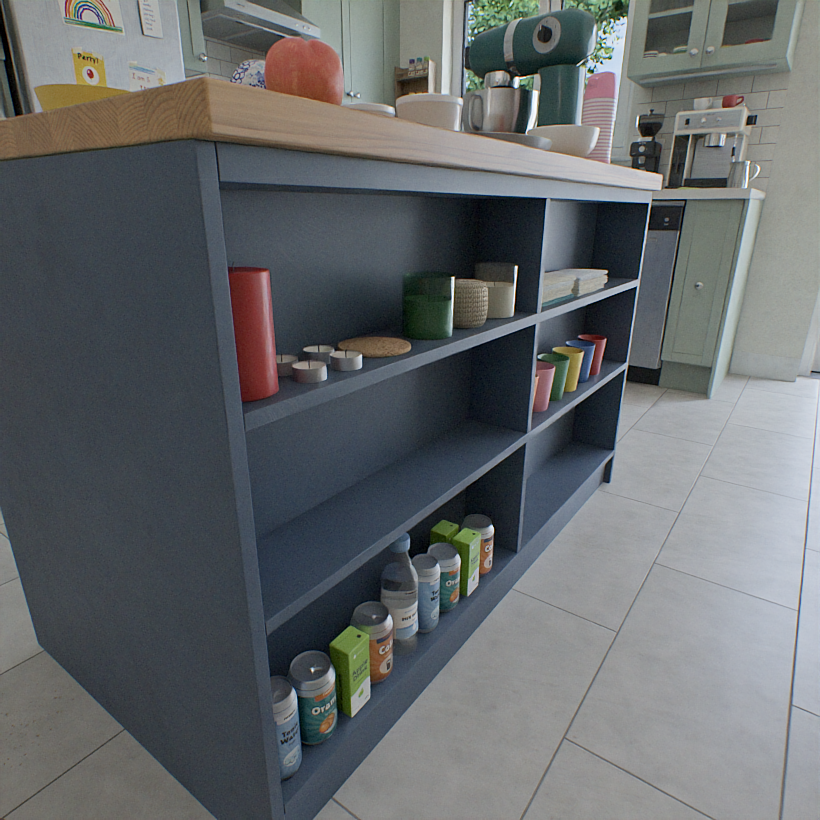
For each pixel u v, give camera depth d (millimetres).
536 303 1023
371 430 911
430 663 1004
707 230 2401
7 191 634
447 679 1029
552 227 1337
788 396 2615
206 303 470
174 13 2097
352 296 807
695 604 1228
